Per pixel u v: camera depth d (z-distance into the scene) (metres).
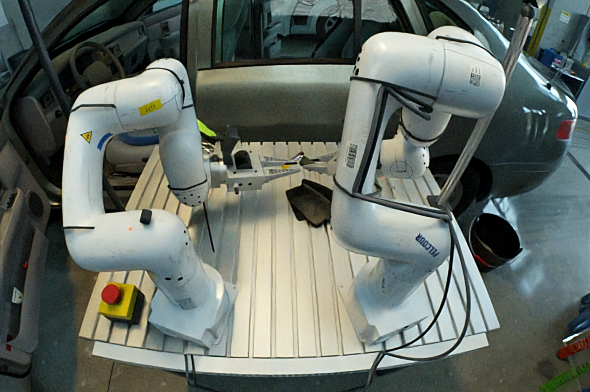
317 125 0.947
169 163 0.460
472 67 0.217
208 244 0.612
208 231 0.634
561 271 1.279
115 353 0.431
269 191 0.728
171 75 0.355
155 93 0.327
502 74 0.214
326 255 0.592
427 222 0.300
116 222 0.300
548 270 1.300
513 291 1.240
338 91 0.882
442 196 0.653
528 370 0.918
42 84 1.015
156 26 2.277
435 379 0.984
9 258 0.737
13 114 0.966
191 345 0.454
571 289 1.178
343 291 0.526
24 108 0.988
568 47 2.659
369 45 0.249
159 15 2.239
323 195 0.676
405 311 0.423
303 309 0.507
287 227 0.646
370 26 1.727
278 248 0.606
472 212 1.672
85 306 1.225
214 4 0.768
